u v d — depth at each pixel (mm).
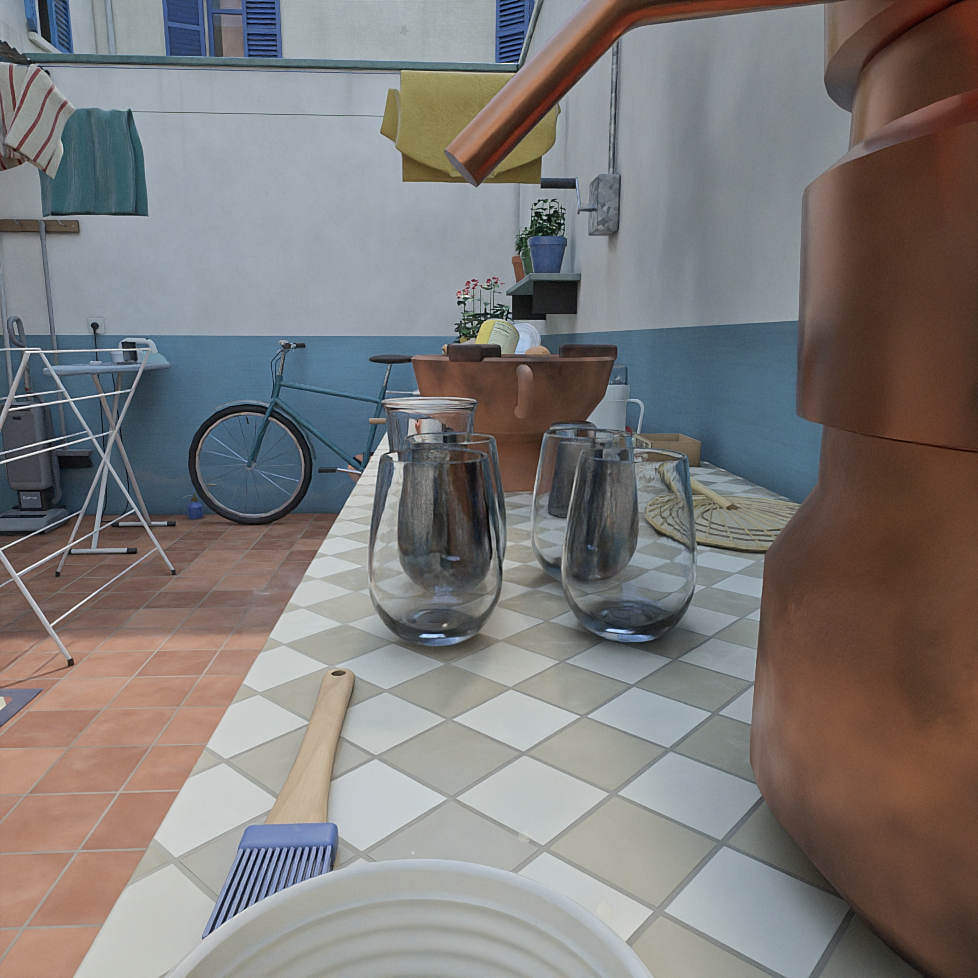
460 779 346
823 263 244
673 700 423
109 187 3044
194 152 4010
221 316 4182
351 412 4323
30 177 3992
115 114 2995
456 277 4207
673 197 1440
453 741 379
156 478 4338
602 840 304
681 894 275
